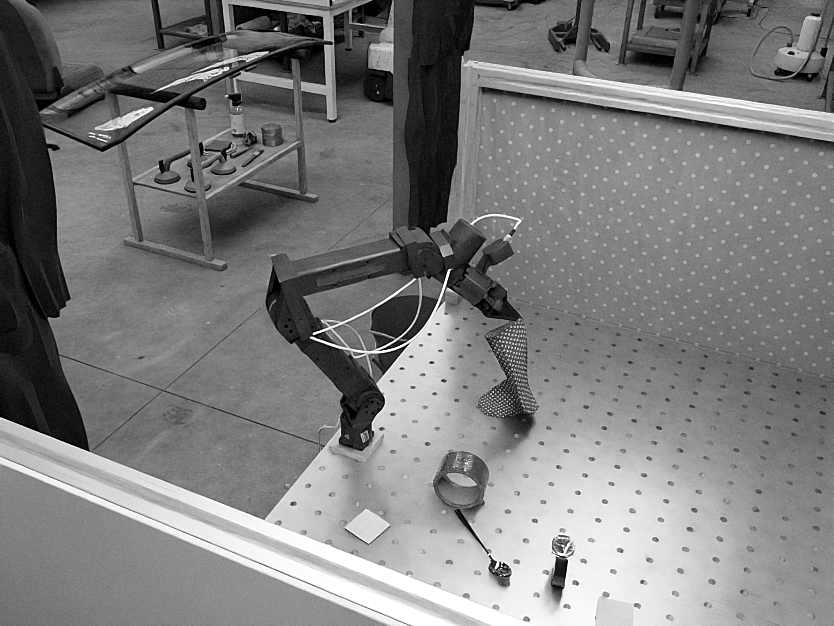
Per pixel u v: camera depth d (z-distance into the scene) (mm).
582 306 1999
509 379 1567
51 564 774
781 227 1701
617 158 1777
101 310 3327
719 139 1667
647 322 1945
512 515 1467
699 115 1622
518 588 1333
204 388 2912
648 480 1549
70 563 755
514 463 1581
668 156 1728
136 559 698
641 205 1807
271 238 3887
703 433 1667
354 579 629
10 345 1541
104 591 754
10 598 857
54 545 751
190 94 3220
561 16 7871
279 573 622
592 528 1445
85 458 723
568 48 6890
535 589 1332
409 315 2991
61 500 702
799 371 1843
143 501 681
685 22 4498
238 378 2965
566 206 1885
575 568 1370
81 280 3524
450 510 1474
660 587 1341
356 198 4286
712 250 1789
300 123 4030
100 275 3563
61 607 813
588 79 1713
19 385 1573
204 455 2621
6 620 892
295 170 4581
